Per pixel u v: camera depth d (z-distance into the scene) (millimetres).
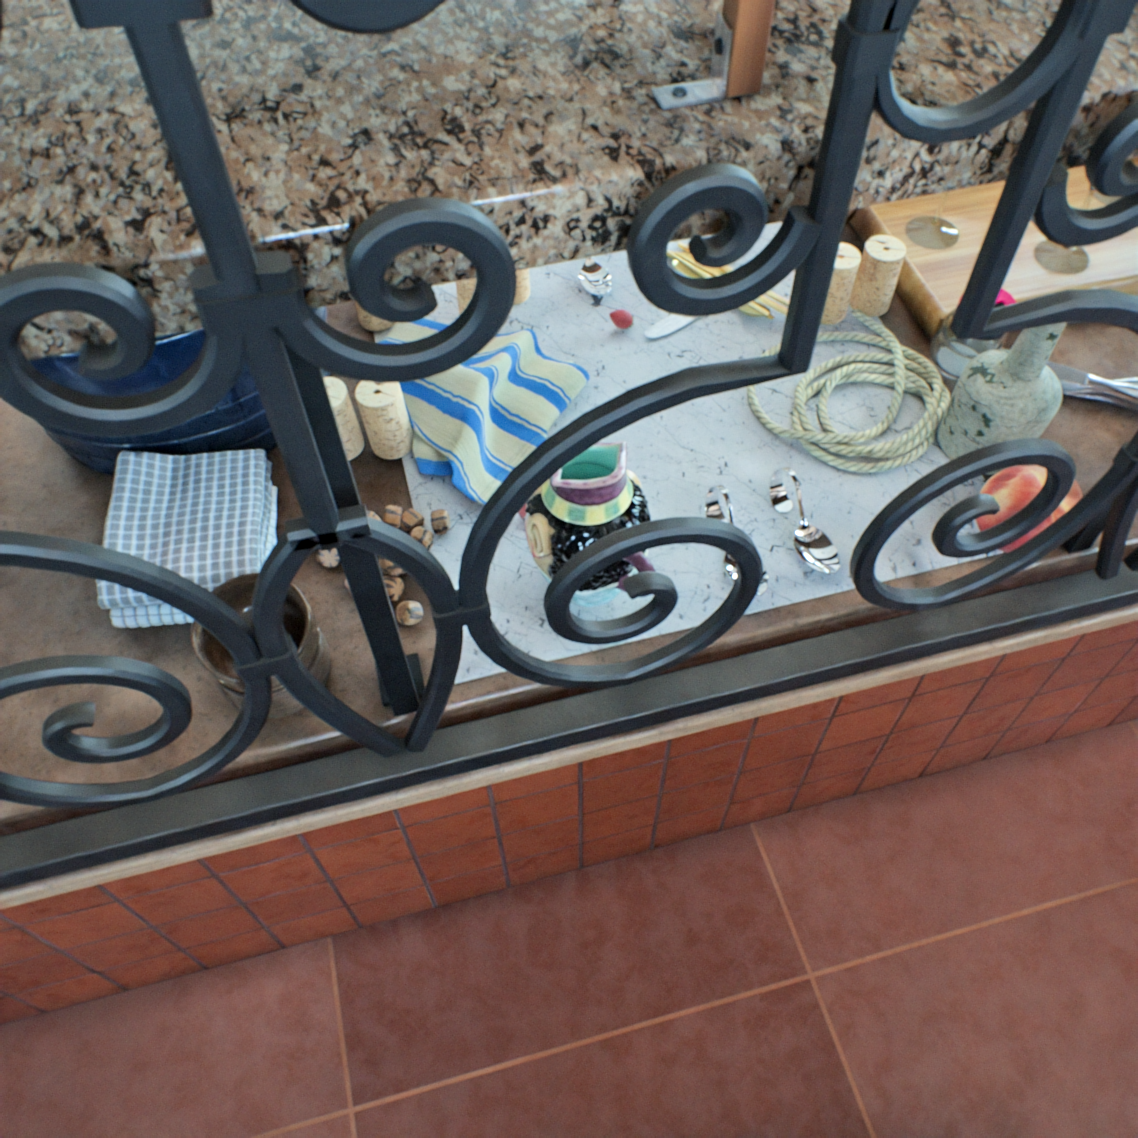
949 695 1250
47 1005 1301
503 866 1329
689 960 1349
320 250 478
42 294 422
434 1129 1239
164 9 345
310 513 577
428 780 888
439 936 1371
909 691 1203
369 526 602
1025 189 520
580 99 524
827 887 1402
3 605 959
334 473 615
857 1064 1274
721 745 1186
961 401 990
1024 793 1477
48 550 550
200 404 492
